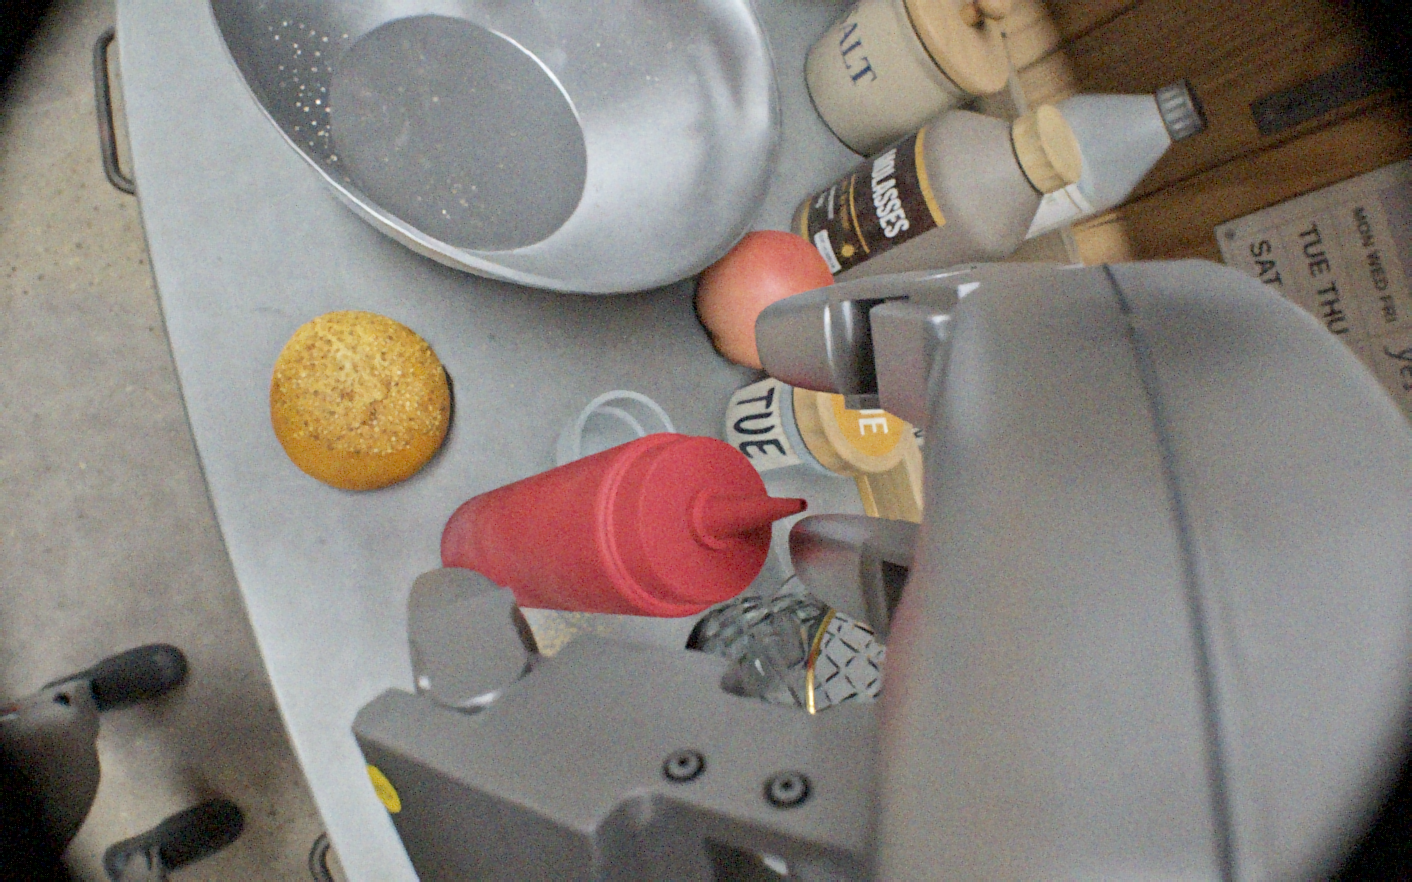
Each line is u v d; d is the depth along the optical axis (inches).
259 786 35.13
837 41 19.20
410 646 3.50
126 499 34.04
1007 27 21.08
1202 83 17.32
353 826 10.13
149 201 9.98
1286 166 16.32
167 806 32.16
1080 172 14.49
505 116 14.12
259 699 36.12
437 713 2.63
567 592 8.05
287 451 10.15
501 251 13.18
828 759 2.05
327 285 11.51
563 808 2.03
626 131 14.83
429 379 11.04
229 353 10.40
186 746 33.43
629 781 2.10
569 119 15.07
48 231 33.36
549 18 14.30
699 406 15.83
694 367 15.96
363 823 10.23
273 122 7.61
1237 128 16.97
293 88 10.44
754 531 7.37
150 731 32.54
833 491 17.93
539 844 2.10
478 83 13.87
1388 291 14.93
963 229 14.96
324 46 11.56
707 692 2.48
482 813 2.23
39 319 32.60
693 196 13.61
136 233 36.33
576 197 14.79
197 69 10.68
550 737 2.38
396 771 2.50
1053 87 20.53
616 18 14.28
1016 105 20.71
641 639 13.82
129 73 9.98
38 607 30.42
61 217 33.87
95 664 31.42
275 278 11.01
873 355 5.52
